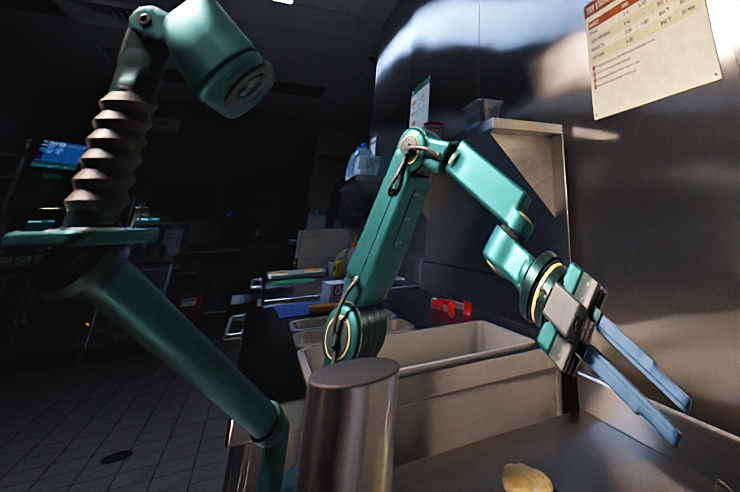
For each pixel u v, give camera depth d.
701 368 0.765
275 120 7.582
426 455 0.802
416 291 1.865
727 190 0.777
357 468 0.224
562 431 0.829
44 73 5.028
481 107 1.792
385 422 0.241
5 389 3.974
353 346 0.548
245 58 0.313
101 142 0.288
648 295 0.892
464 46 2.088
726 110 0.805
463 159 0.594
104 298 0.284
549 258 0.481
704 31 0.872
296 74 5.384
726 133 0.797
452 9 2.346
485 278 1.425
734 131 0.784
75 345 4.533
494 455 0.752
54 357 4.984
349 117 7.551
